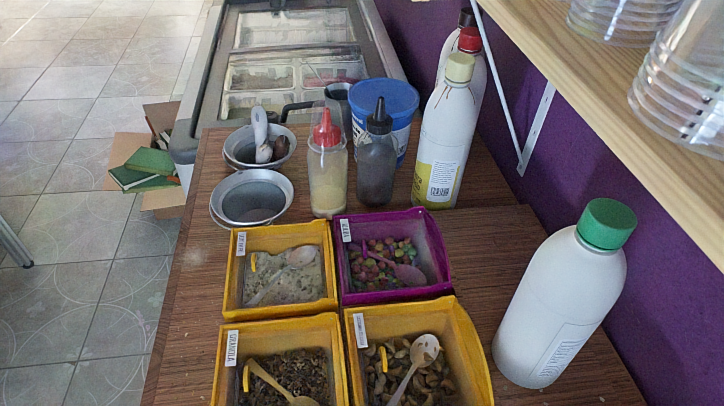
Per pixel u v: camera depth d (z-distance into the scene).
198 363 0.527
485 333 0.540
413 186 0.713
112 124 2.602
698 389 0.430
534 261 0.407
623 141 0.234
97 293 1.747
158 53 3.294
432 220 0.638
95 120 2.628
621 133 0.235
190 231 0.681
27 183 2.206
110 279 1.798
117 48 3.335
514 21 0.342
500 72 0.809
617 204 0.357
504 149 0.815
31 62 3.136
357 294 0.564
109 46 3.357
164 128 2.229
